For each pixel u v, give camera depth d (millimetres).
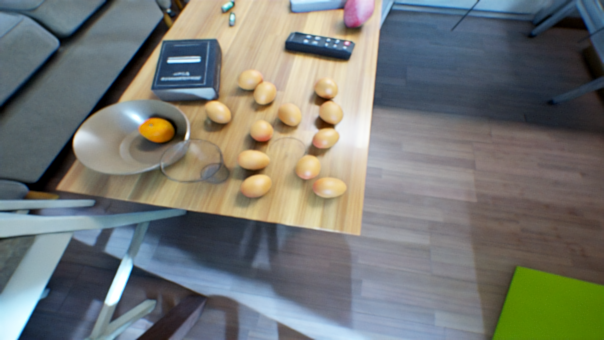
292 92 391
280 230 682
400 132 833
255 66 419
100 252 657
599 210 706
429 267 637
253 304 600
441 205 714
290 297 606
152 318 587
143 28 863
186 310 516
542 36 1064
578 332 448
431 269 635
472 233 677
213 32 461
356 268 636
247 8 496
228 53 434
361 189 314
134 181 320
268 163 309
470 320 583
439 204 715
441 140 818
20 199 592
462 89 923
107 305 437
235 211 301
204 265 641
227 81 403
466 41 1050
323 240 669
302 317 587
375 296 607
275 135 353
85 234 679
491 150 799
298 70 414
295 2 466
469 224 688
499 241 667
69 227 327
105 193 313
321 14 486
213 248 661
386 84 936
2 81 492
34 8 525
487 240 668
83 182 320
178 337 449
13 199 572
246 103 381
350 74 409
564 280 523
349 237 673
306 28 466
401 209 709
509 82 939
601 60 911
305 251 656
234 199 309
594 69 959
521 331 526
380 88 926
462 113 870
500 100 897
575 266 637
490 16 1128
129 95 389
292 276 628
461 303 599
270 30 463
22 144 576
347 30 463
